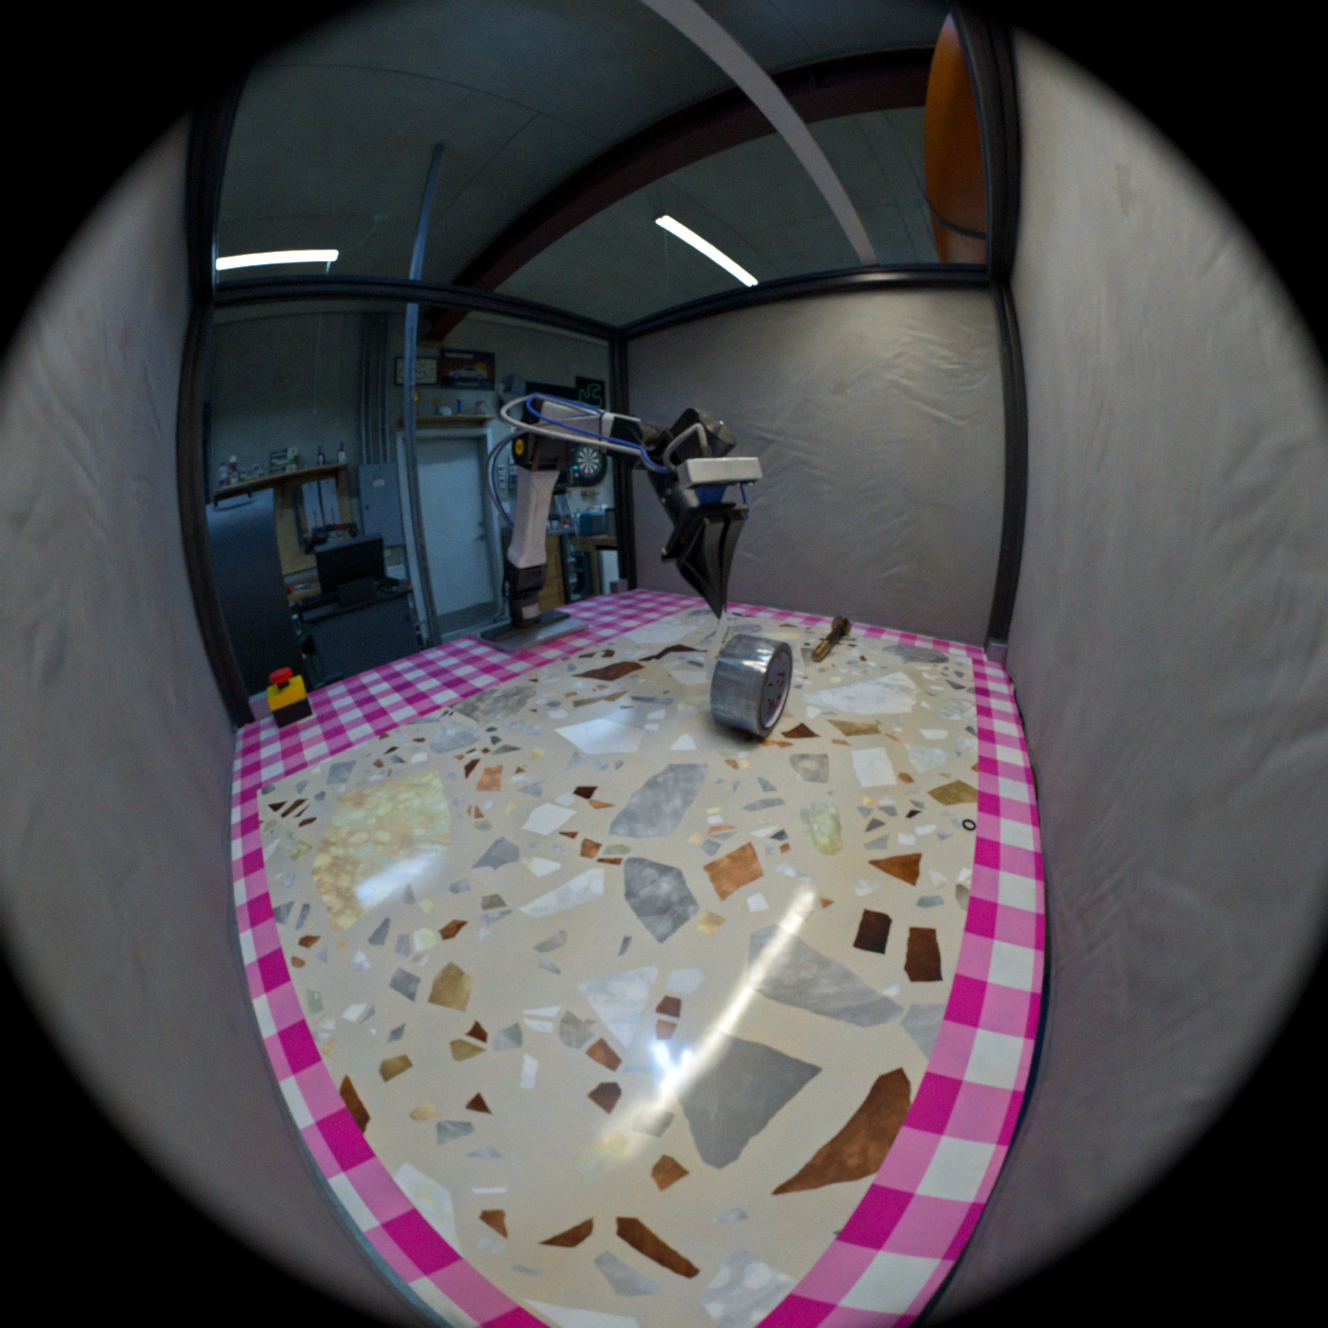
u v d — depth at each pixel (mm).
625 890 264
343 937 191
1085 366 185
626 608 1004
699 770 398
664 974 200
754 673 401
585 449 4554
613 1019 171
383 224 1186
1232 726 52
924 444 629
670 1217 59
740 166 1176
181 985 57
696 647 726
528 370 3689
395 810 330
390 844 288
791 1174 75
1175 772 90
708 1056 147
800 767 391
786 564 909
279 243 837
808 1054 140
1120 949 79
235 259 605
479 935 219
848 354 646
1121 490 168
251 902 187
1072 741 237
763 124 682
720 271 2533
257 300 273
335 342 2099
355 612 1488
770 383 775
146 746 135
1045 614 391
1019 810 279
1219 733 61
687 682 592
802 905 240
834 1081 122
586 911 246
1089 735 204
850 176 1085
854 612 843
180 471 282
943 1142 66
